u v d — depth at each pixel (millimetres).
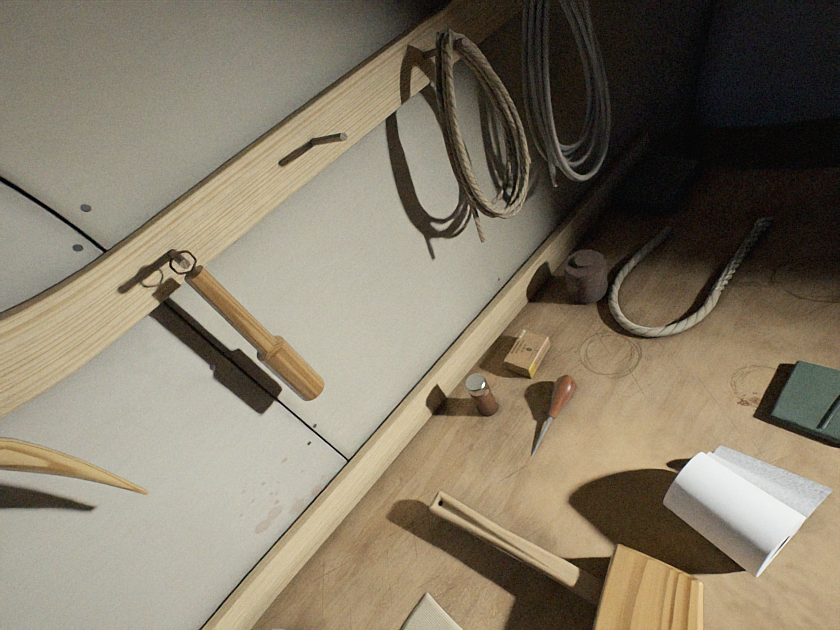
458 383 800
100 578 496
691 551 524
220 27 388
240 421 541
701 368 657
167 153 392
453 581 592
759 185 848
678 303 744
